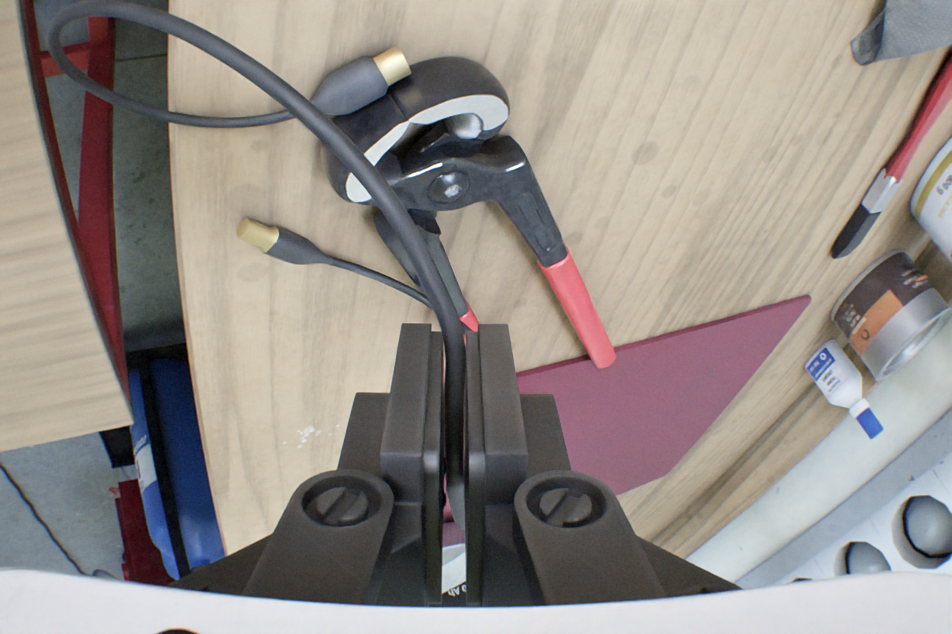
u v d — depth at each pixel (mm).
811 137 330
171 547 1134
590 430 499
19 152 281
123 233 1197
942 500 628
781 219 386
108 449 1488
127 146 1063
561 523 73
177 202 210
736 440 768
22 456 1533
